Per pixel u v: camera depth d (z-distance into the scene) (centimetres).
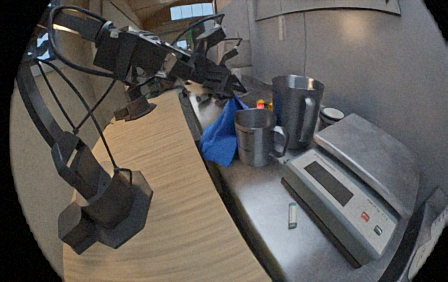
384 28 14.7
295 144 35.9
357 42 25.3
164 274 11.5
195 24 22.5
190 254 15.0
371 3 12.9
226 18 92.8
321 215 17.6
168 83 647.2
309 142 36.9
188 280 11.3
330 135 24.8
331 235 15.6
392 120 22.9
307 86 37.3
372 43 20.9
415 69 11.2
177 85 557.7
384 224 9.5
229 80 22.5
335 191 17.3
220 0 88.3
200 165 31.0
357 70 29.7
